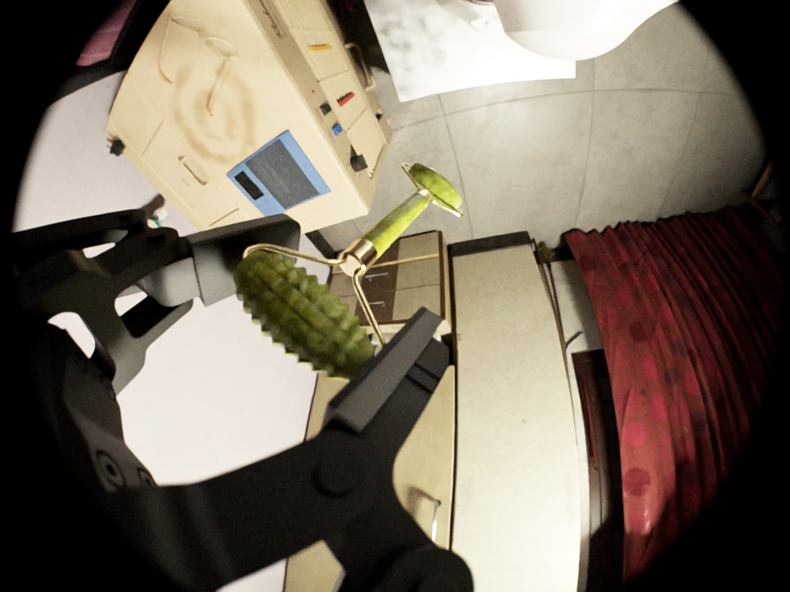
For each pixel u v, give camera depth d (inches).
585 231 43.15
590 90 21.85
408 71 14.55
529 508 18.77
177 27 6.20
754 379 11.26
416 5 10.37
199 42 7.40
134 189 16.53
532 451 23.42
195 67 8.60
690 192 28.04
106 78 10.05
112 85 11.08
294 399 36.30
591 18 2.51
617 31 2.55
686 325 22.20
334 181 16.28
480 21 10.58
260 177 15.89
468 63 13.52
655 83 17.03
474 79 14.48
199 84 9.57
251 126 12.54
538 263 47.93
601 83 20.50
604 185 33.51
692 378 18.26
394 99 28.24
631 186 31.98
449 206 5.86
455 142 32.82
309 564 19.58
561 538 14.51
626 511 14.02
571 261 45.27
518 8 3.28
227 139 13.17
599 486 19.93
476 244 48.27
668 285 27.13
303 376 39.84
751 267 18.34
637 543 9.89
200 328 23.73
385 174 38.76
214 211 19.11
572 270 43.98
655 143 24.10
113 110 9.01
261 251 2.22
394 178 39.29
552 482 19.79
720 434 11.06
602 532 15.12
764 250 16.41
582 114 25.02
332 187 16.73
